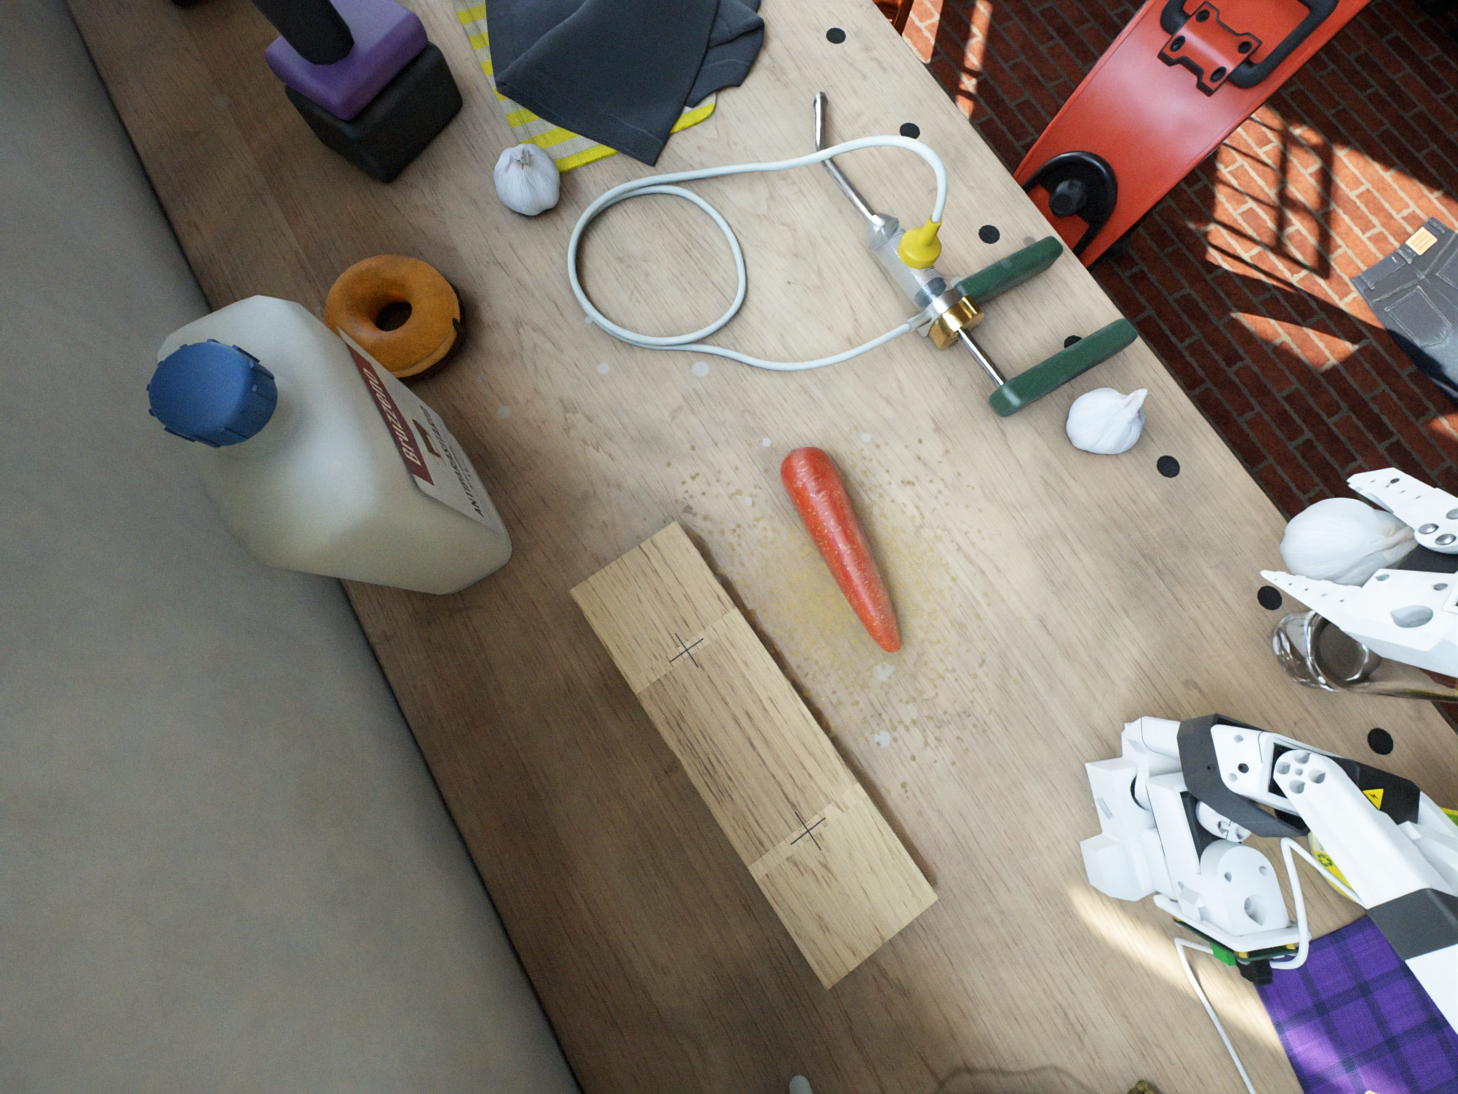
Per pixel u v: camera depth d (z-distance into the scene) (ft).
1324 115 5.142
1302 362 4.636
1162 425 1.352
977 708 1.210
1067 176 3.064
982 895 1.137
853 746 1.187
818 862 1.087
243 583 0.954
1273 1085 1.085
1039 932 1.127
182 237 1.380
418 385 1.320
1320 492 4.414
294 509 0.692
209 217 1.392
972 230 1.445
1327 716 1.226
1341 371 4.629
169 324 1.166
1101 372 1.375
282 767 0.821
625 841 1.139
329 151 1.439
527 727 1.177
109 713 0.635
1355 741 1.218
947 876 1.142
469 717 1.178
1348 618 0.813
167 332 1.144
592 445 1.303
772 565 1.259
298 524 0.695
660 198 1.438
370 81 1.237
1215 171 4.987
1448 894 0.633
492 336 1.350
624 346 1.354
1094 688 1.225
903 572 1.264
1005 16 5.268
